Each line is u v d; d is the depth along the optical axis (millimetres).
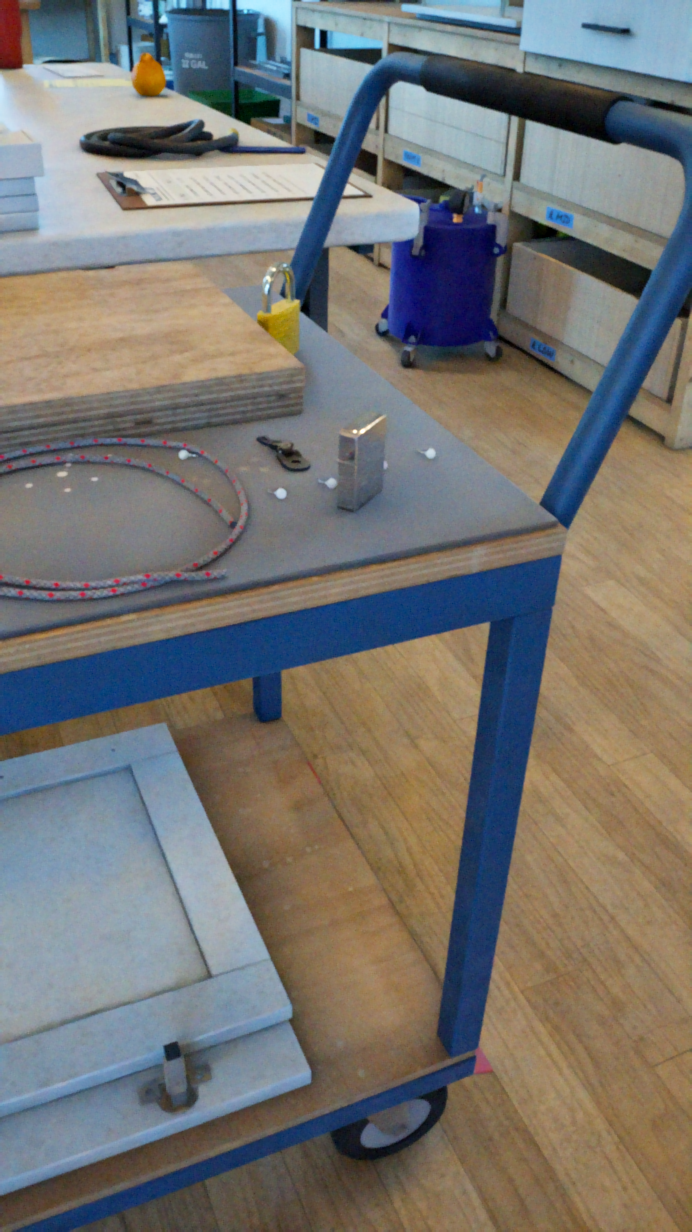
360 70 3641
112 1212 834
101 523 615
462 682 1718
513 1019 1183
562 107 689
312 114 4103
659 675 1749
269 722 1313
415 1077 917
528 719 715
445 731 1612
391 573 597
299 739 1587
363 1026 950
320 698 1672
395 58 894
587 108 667
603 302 2663
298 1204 999
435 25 3108
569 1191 1016
